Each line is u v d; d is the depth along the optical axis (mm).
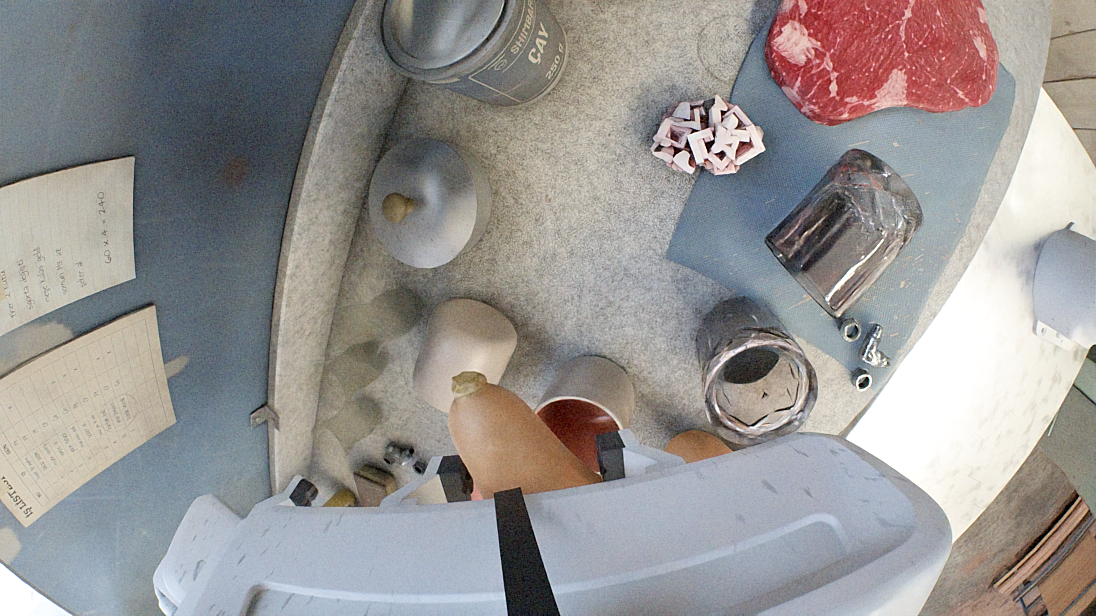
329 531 90
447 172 267
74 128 87
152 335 208
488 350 307
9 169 52
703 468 100
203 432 318
